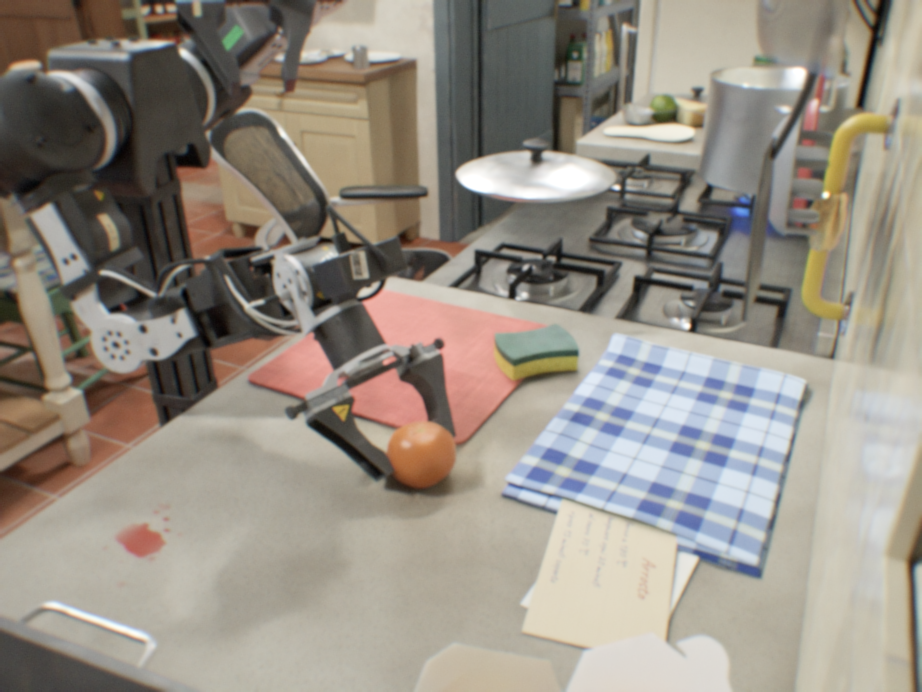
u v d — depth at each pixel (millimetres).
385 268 661
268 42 961
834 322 940
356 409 816
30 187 764
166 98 879
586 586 595
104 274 751
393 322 998
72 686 475
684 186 1656
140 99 837
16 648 484
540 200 1051
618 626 562
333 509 681
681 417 798
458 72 3460
